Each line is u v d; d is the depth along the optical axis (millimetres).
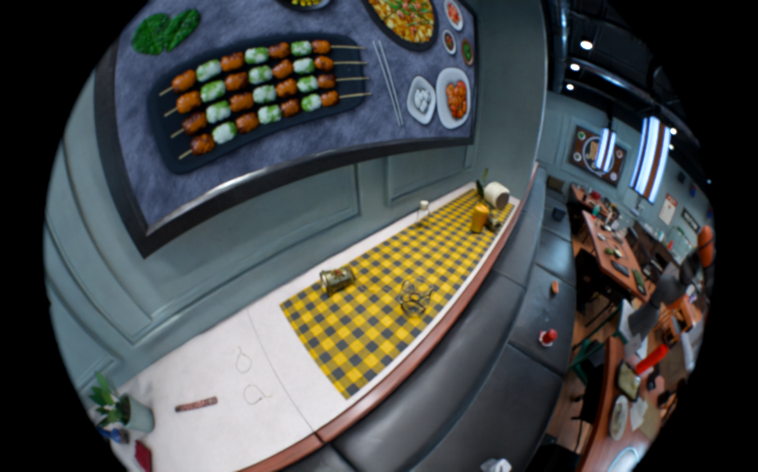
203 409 235
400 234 853
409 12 316
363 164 655
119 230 152
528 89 739
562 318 815
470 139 983
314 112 380
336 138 462
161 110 126
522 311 922
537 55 516
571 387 704
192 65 121
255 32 162
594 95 1229
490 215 859
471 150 1218
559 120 2258
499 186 1008
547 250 1362
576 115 1865
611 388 209
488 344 476
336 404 334
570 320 788
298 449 230
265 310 535
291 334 477
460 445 434
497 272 722
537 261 1261
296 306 554
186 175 237
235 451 178
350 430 317
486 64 831
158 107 117
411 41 406
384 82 454
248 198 359
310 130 400
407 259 722
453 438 467
